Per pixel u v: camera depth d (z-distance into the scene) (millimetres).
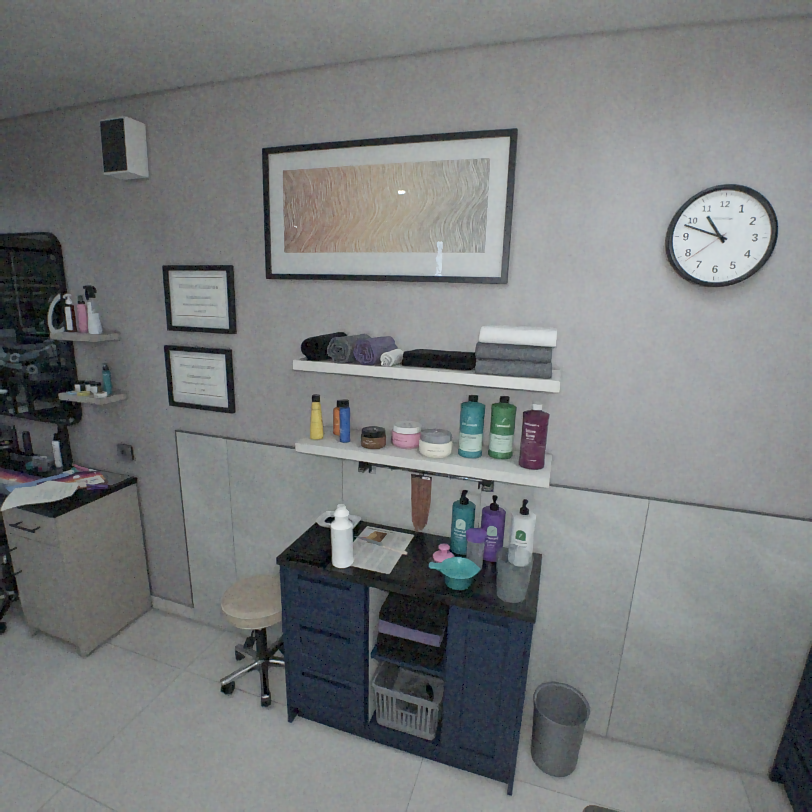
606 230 1506
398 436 1729
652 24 1329
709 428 1536
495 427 1634
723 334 1465
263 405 2071
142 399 2291
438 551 1737
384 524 1997
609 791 1669
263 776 1693
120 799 1579
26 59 1610
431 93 1580
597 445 1662
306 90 1710
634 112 1410
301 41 1503
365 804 1609
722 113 1340
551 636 1867
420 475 1770
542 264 1590
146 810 1550
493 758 1629
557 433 1697
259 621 1905
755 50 1281
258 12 1341
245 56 1607
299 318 1923
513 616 1467
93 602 2227
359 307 1831
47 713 1895
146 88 1872
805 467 1470
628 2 1234
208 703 1996
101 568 2255
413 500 1798
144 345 2213
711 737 1748
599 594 1767
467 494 1848
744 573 1587
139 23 1396
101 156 2061
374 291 1797
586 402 1642
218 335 2067
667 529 1638
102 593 2272
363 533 1915
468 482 1835
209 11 1336
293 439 2060
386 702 1754
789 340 1411
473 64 1519
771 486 1513
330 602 1708
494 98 1523
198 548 2377
